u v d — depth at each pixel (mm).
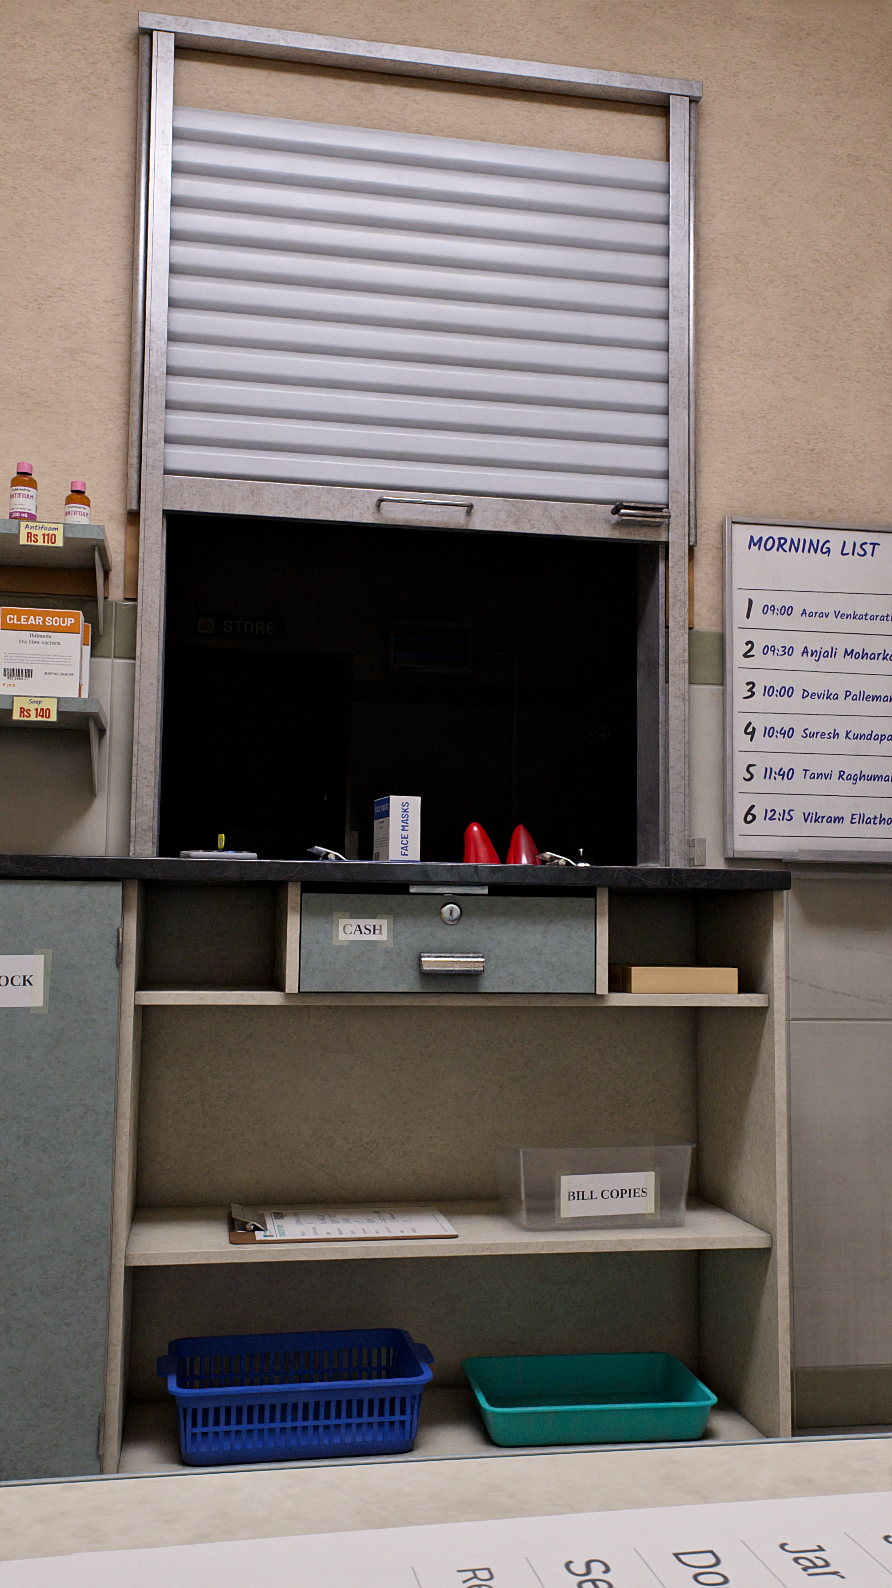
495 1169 2394
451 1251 2049
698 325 2613
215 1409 2212
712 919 2414
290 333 2440
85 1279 1917
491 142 2549
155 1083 2307
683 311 2561
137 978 2085
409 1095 2379
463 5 2584
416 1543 231
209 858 1990
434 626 6468
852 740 2573
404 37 2559
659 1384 2336
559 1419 2083
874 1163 2526
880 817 2569
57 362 2398
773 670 2558
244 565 6457
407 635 6535
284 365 2433
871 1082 2538
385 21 2555
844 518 2632
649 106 2633
